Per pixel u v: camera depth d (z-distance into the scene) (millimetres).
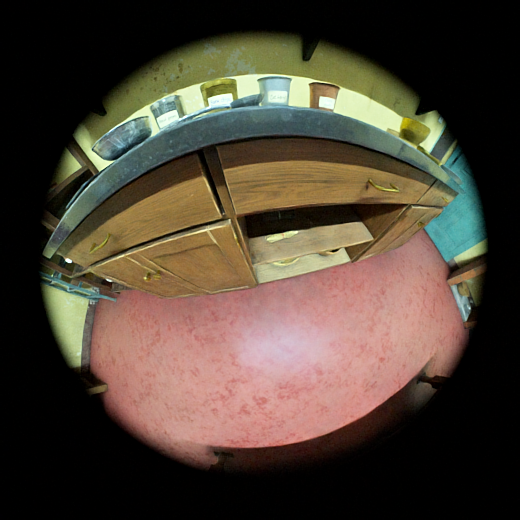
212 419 352
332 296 753
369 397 338
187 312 747
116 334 587
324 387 452
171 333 661
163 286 497
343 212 639
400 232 487
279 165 154
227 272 472
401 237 557
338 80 181
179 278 430
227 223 245
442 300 505
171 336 650
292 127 92
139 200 136
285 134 99
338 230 569
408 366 358
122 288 720
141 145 66
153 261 300
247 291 817
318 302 744
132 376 422
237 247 322
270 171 161
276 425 338
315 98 183
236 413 391
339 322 658
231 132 89
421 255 813
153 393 389
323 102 183
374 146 102
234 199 195
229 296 804
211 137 89
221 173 165
